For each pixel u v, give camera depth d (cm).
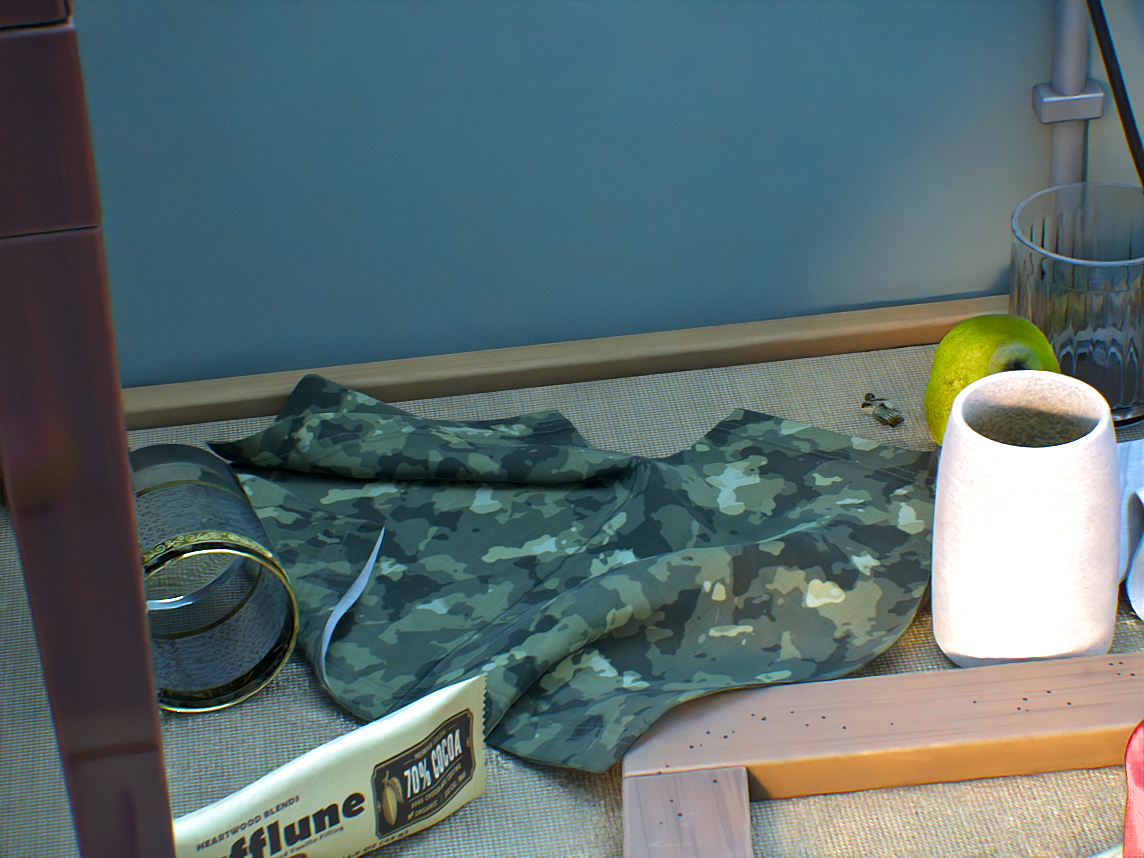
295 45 138.0
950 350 133.6
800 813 116.7
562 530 133.4
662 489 133.4
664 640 125.9
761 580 127.1
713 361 145.7
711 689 119.0
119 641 92.8
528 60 140.0
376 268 144.5
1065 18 141.0
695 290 147.5
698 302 147.9
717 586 126.7
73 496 89.8
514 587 130.0
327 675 124.8
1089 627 121.9
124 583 91.7
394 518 135.0
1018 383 122.6
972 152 145.6
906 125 144.4
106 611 92.1
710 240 146.2
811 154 144.5
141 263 142.7
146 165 140.1
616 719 118.8
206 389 143.7
